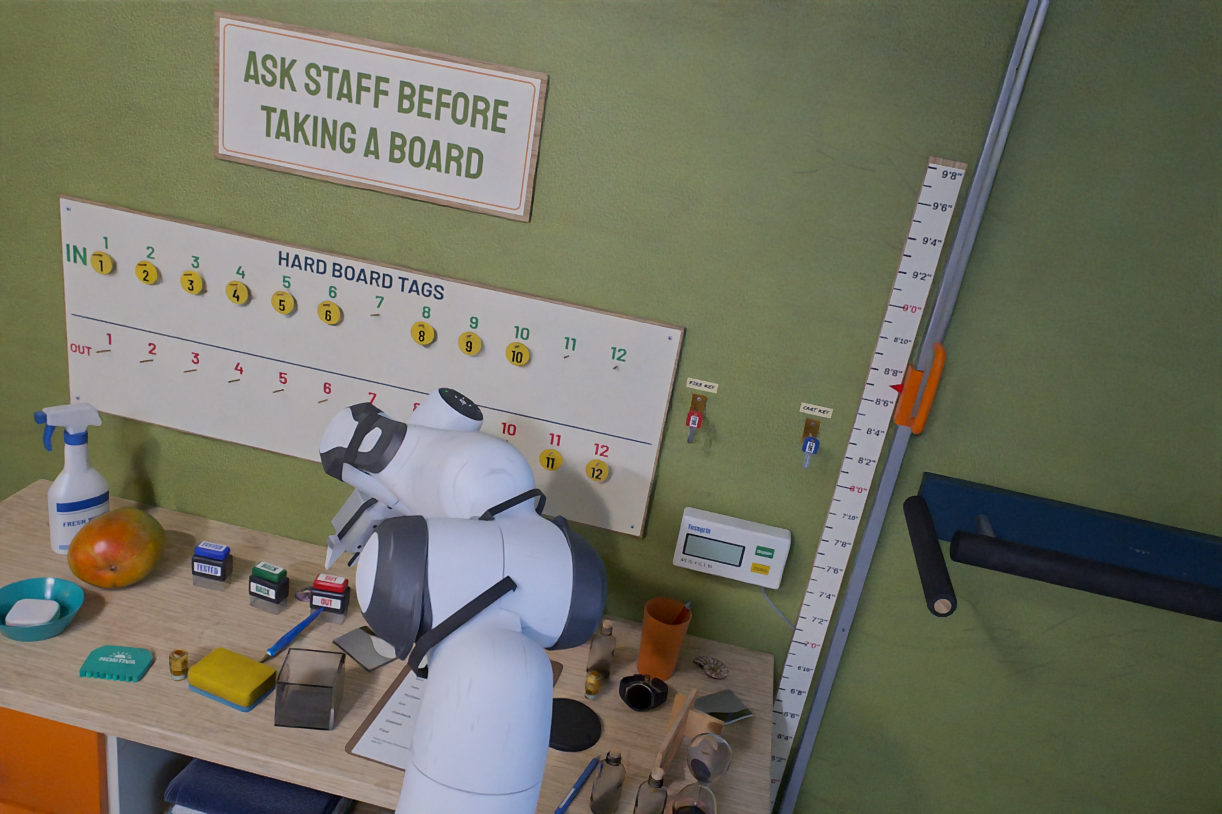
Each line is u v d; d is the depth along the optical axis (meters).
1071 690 1.641
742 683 1.613
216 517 1.796
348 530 1.327
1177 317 1.398
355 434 1.068
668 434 1.591
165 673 1.402
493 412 1.612
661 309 1.517
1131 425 1.464
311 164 1.515
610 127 1.430
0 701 1.328
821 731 1.751
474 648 0.751
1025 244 1.396
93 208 1.595
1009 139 1.349
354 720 1.380
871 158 1.387
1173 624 1.568
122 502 1.795
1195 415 1.444
